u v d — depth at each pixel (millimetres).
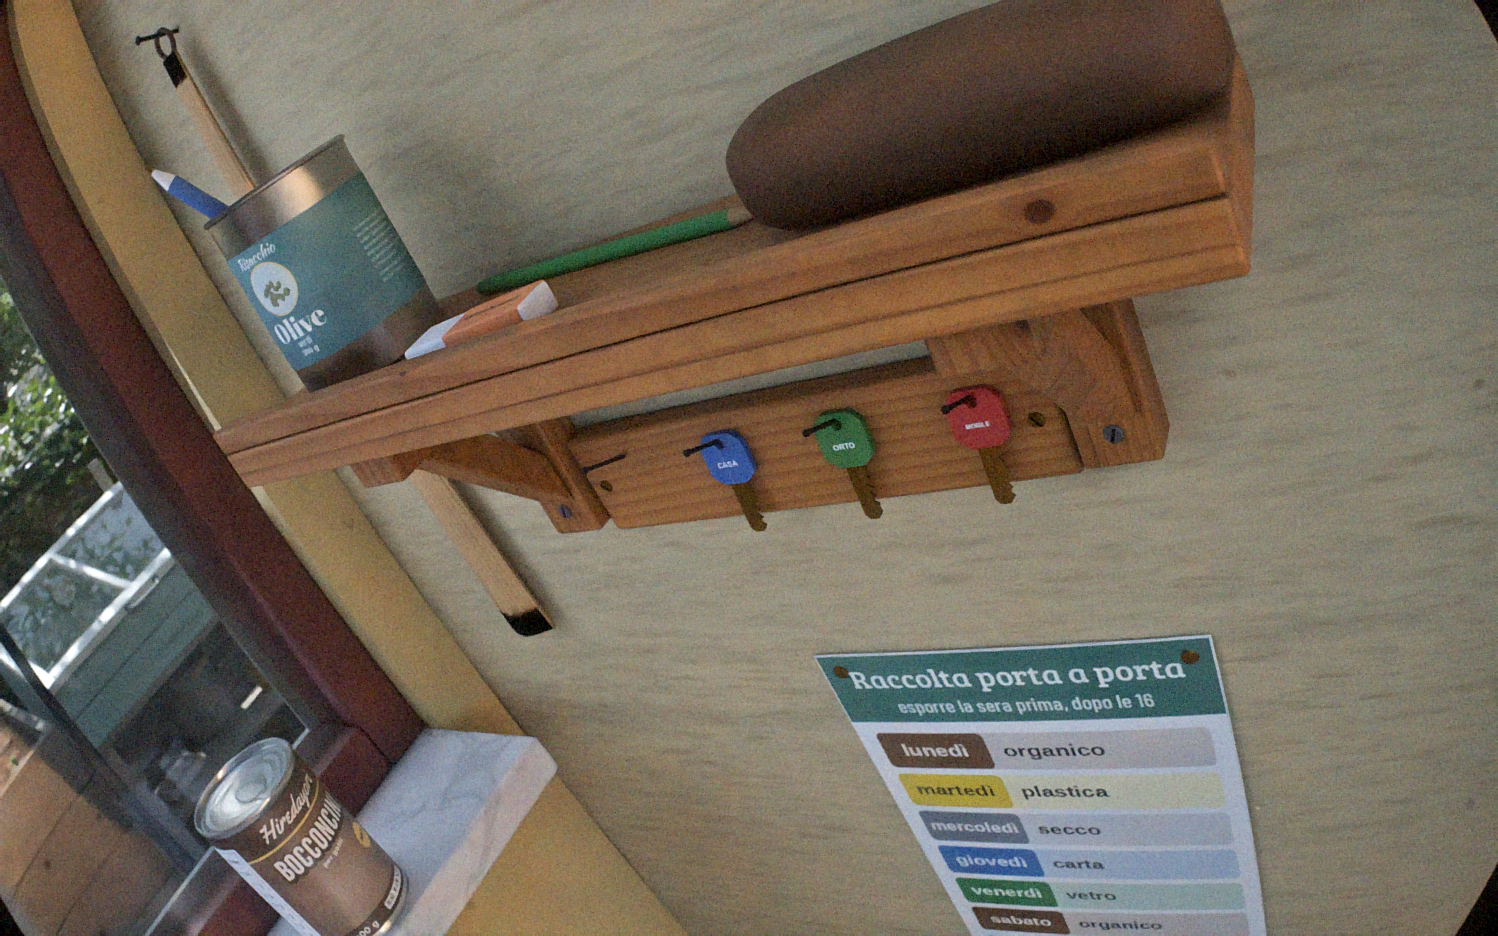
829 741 606
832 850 683
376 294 432
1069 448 395
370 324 432
